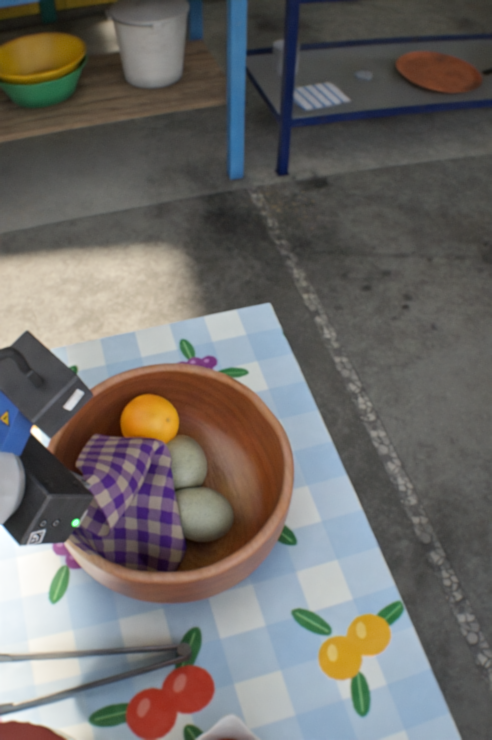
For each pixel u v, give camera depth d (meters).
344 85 2.502
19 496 0.496
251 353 0.935
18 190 2.379
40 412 0.456
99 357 0.926
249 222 2.269
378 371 1.869
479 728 1.267
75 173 2.445
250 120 2.694
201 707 0.639
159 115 2.712
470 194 2.411
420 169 2.502
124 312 1.996
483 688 1.321
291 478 0.692
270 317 0.979
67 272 2.103
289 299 2.040
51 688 0.646
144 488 0.706
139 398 0.769
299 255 2.168
